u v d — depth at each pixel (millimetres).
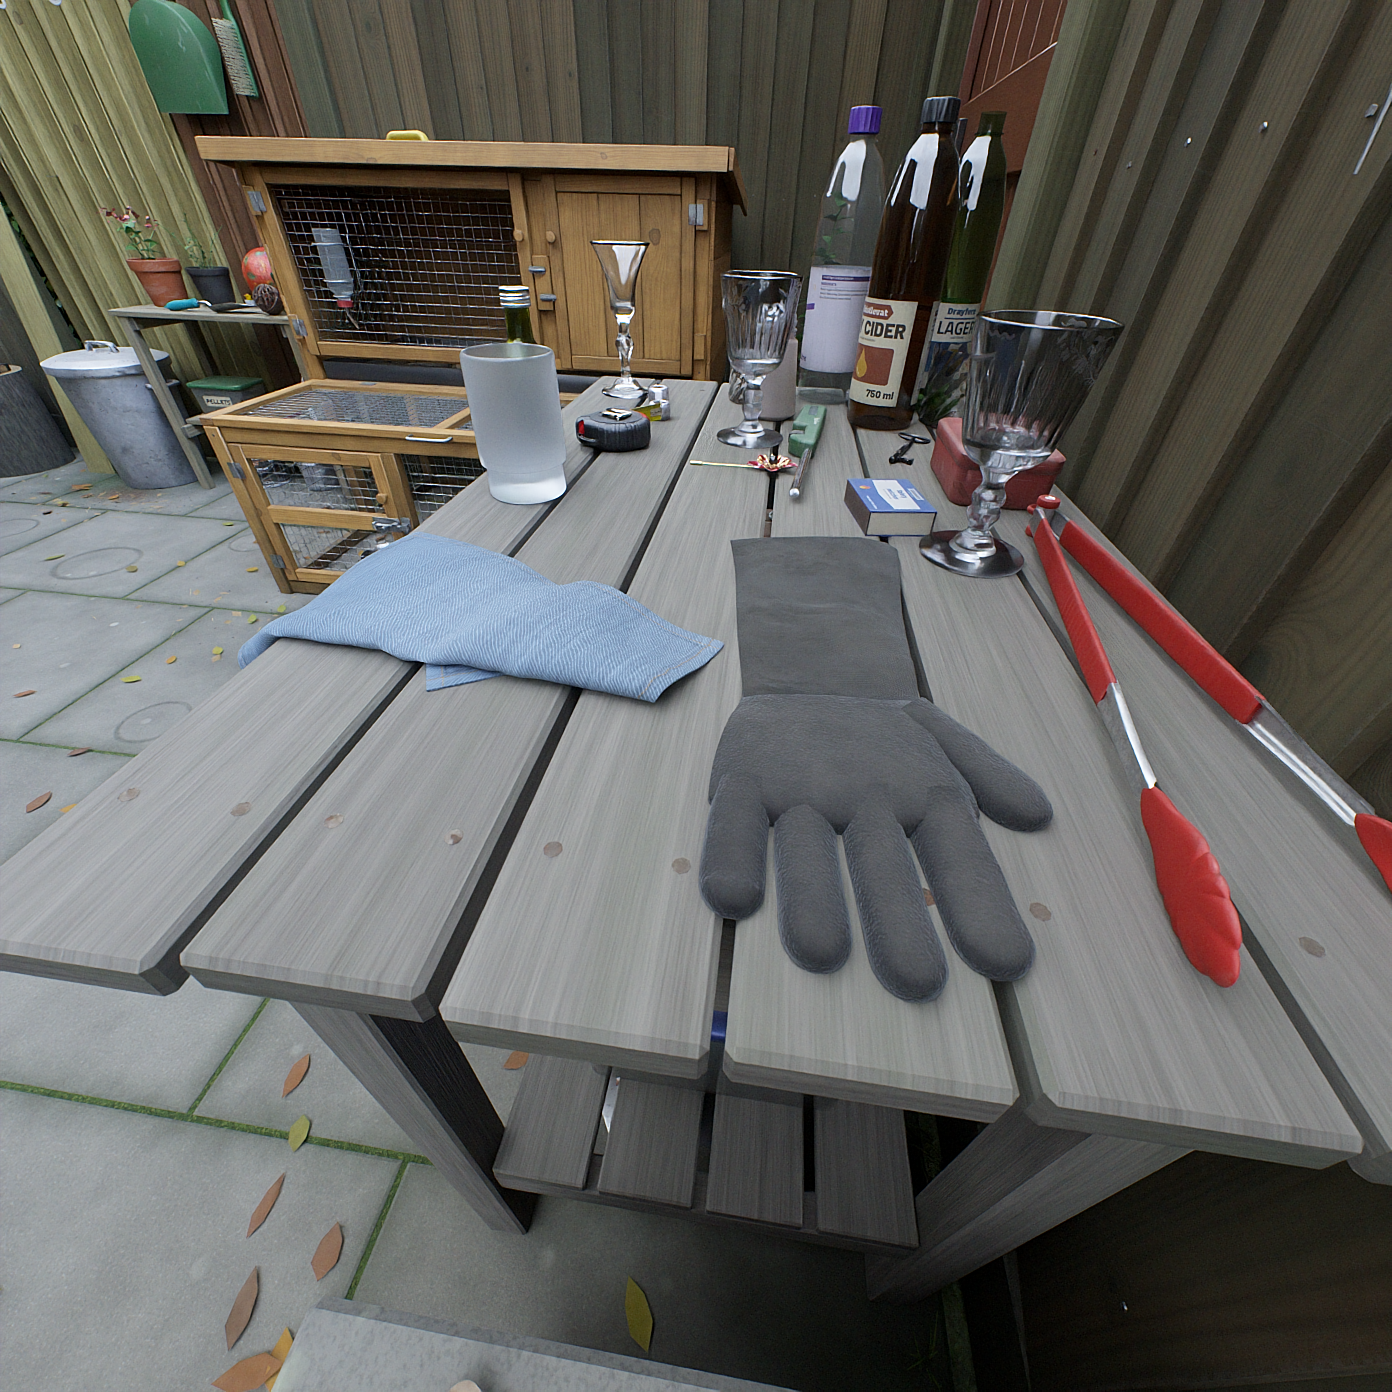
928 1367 613
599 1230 689
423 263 2026
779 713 280
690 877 221
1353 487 309
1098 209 613
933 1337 622
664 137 1833
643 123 1826
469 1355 280
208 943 197
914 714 278
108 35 1857
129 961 192
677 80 1758
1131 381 524
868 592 383
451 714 289
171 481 2422
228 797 245
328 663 318
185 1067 808
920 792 242
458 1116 463
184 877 216
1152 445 481
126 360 2177
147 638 1595
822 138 1788
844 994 189
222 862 221
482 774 259
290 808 246
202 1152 737
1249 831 244
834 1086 177
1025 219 729
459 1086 459
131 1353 607
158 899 209
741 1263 670
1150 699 311
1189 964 199
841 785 244
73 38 1875
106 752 1268
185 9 1784
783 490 537
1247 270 406
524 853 227
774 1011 184
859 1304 647
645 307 1585
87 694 1411
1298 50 372
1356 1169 171
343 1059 375
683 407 759
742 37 1688
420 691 302
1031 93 912
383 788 251
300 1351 279
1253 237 398
